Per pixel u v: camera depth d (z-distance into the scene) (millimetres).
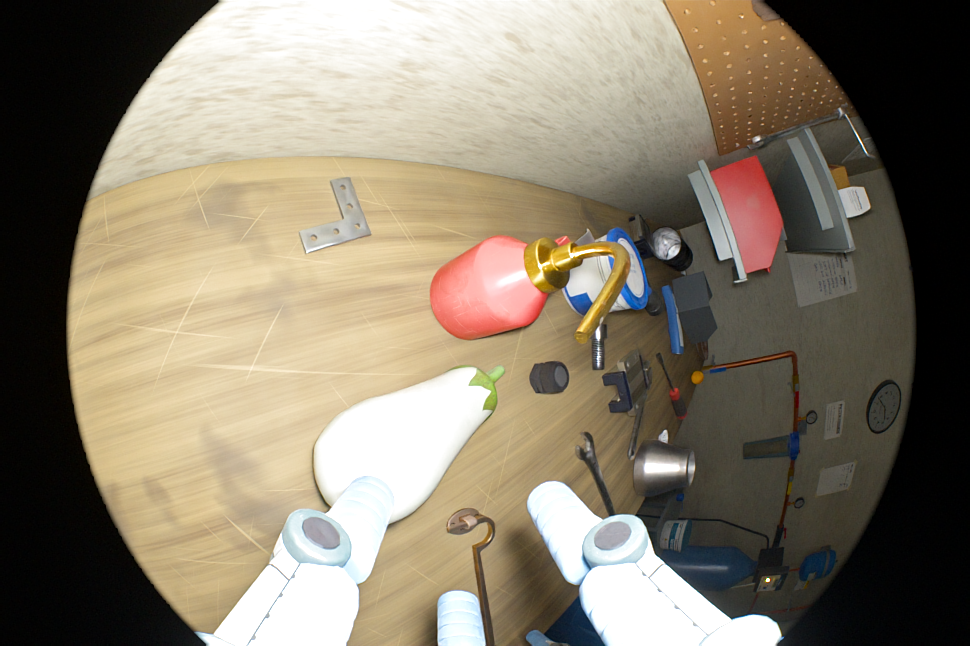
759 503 1136
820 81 97
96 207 60
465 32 137
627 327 554
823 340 849
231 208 159
